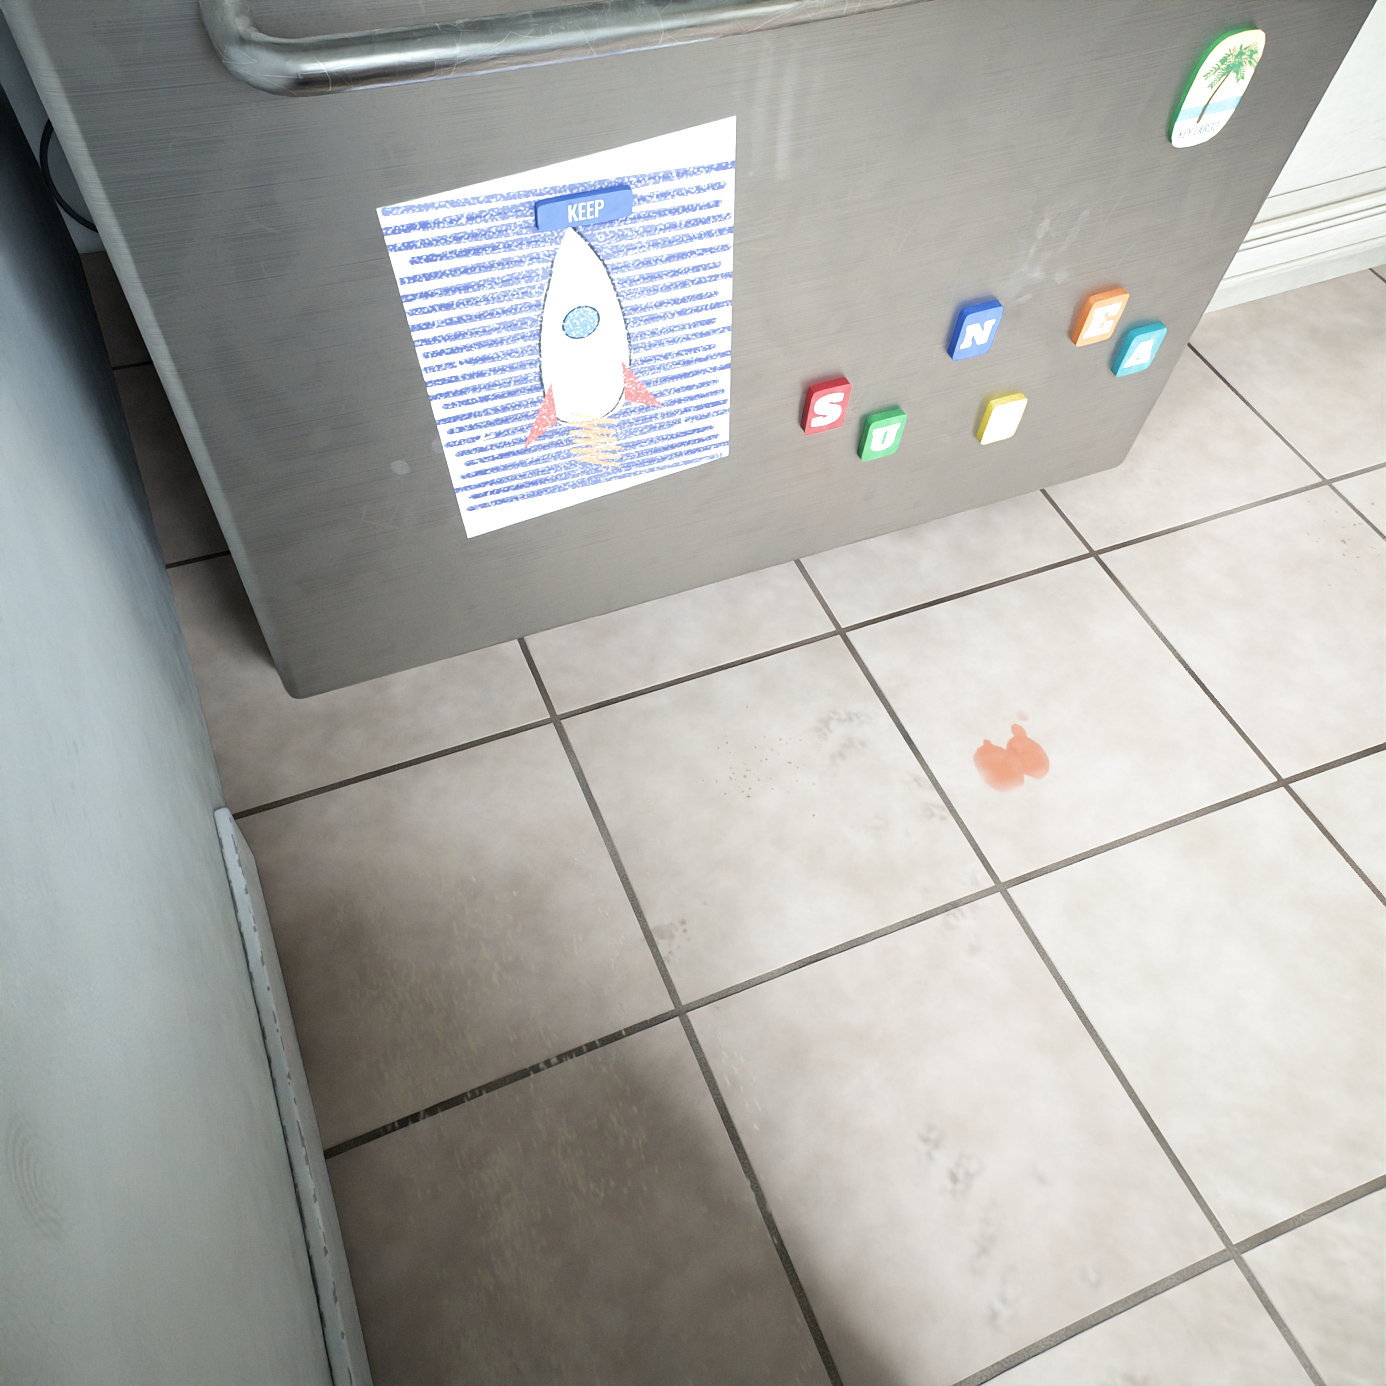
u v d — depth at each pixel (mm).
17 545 577
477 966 965
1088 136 830
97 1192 398
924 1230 875
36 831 451
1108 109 819
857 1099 924
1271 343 1490
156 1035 536
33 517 635
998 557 1261
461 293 723
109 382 1253
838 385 916
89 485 867
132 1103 467
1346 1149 933
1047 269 919
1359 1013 996
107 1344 371
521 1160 883
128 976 518
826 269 826
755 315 833
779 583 1220
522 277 731
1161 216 925
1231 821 1092
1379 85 1179
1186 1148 923
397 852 1018
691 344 829
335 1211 849
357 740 1079
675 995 963
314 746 1073
